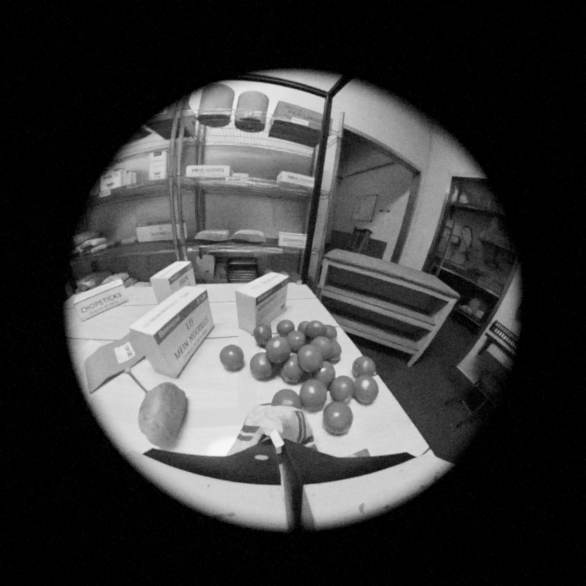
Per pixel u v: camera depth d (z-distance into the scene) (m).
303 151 0.980
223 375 0.317
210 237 0.817
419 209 1.497
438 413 0.863
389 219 1.994
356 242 2.804
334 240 3.582
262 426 0.067
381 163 1.838
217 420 0.229
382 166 1.892
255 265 0.963
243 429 0.204
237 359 0.319
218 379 0.306
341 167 2.875
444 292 0.939
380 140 1.007
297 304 0.646
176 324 0.279
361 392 0.277
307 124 0.567
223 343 0.403
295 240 0.930
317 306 0.651
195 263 1.218
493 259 1.755
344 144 2.525
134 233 0.916
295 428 0.110
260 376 0.305
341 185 3.062
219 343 0.400
